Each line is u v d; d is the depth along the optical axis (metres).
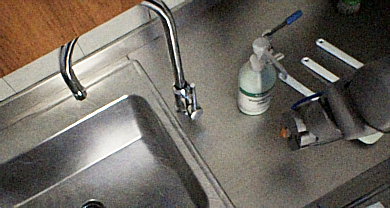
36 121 0.908
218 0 0.948
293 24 0.888
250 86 0.717
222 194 0.744
